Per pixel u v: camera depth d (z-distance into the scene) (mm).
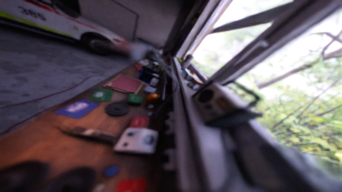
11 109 939
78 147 343
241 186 196
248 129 289
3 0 1533
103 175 313
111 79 776
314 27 284
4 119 861
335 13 257
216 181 181
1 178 212
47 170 256
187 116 423
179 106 474
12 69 1282
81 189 257
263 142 246
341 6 249
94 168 317
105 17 4184
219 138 298
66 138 348
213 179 183
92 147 360
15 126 855
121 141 359
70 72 1717
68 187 264
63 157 307
